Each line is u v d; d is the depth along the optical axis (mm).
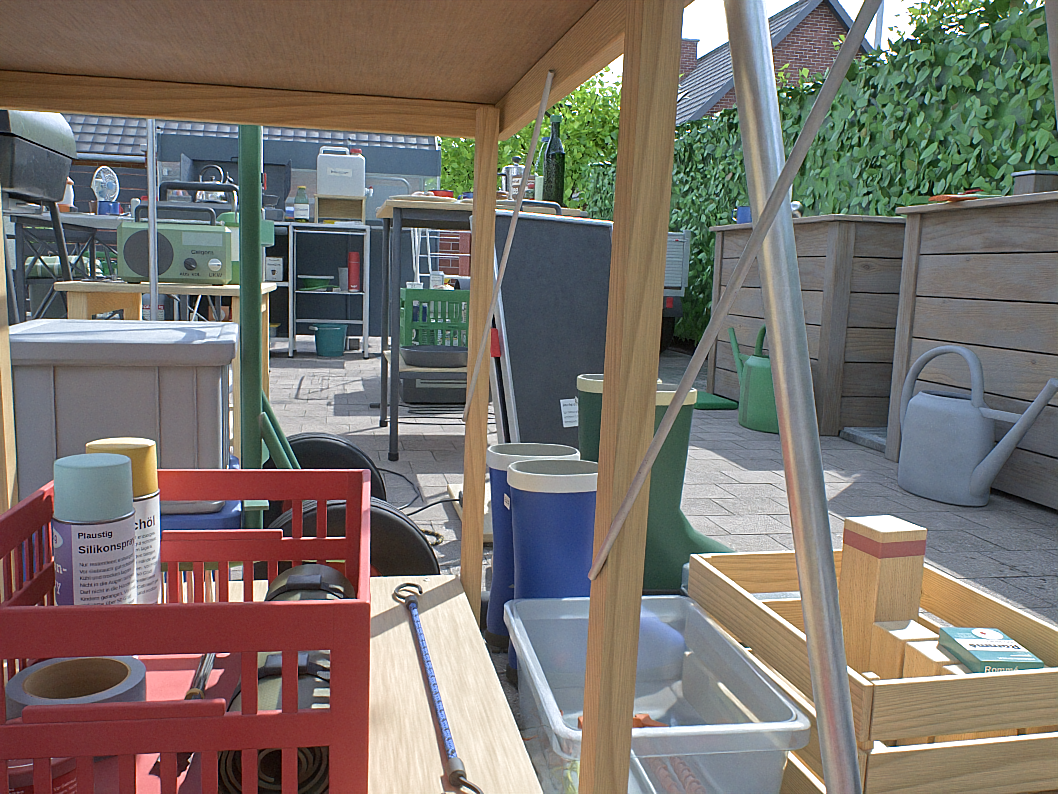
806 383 558
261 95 1059
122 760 585
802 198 5346
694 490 2481
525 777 711
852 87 4836
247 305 1198
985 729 884
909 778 872
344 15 742
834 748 600
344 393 4130
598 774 566
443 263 9436
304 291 5567
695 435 3352
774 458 2969
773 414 3432
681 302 7108
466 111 1104
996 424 2533
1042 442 2368
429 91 1047
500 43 815
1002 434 2510
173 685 829
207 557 963
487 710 817
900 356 2946
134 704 582
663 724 1136
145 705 582
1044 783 909
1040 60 3542
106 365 1149
